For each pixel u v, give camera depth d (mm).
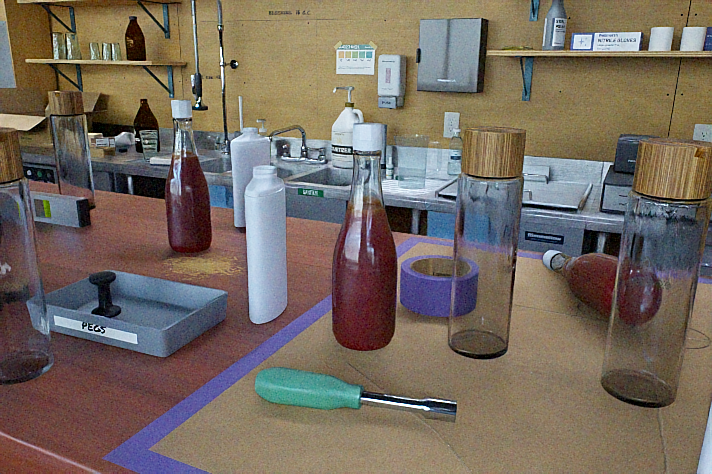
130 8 3342
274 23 2973
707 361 630
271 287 703
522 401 550
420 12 2644
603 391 569
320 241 1034
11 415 520
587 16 2362
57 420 514
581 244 2006
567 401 552
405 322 714
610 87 2390
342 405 523
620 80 2368
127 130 3550
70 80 3583
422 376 592
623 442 493
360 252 608
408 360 623
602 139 2450
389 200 2258
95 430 501
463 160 591
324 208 2411
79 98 1166
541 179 2477
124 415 522
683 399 558
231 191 2596
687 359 634
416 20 2660
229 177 2562
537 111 2533
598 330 700
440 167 2758
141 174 2782
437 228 2218
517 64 2521
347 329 633
